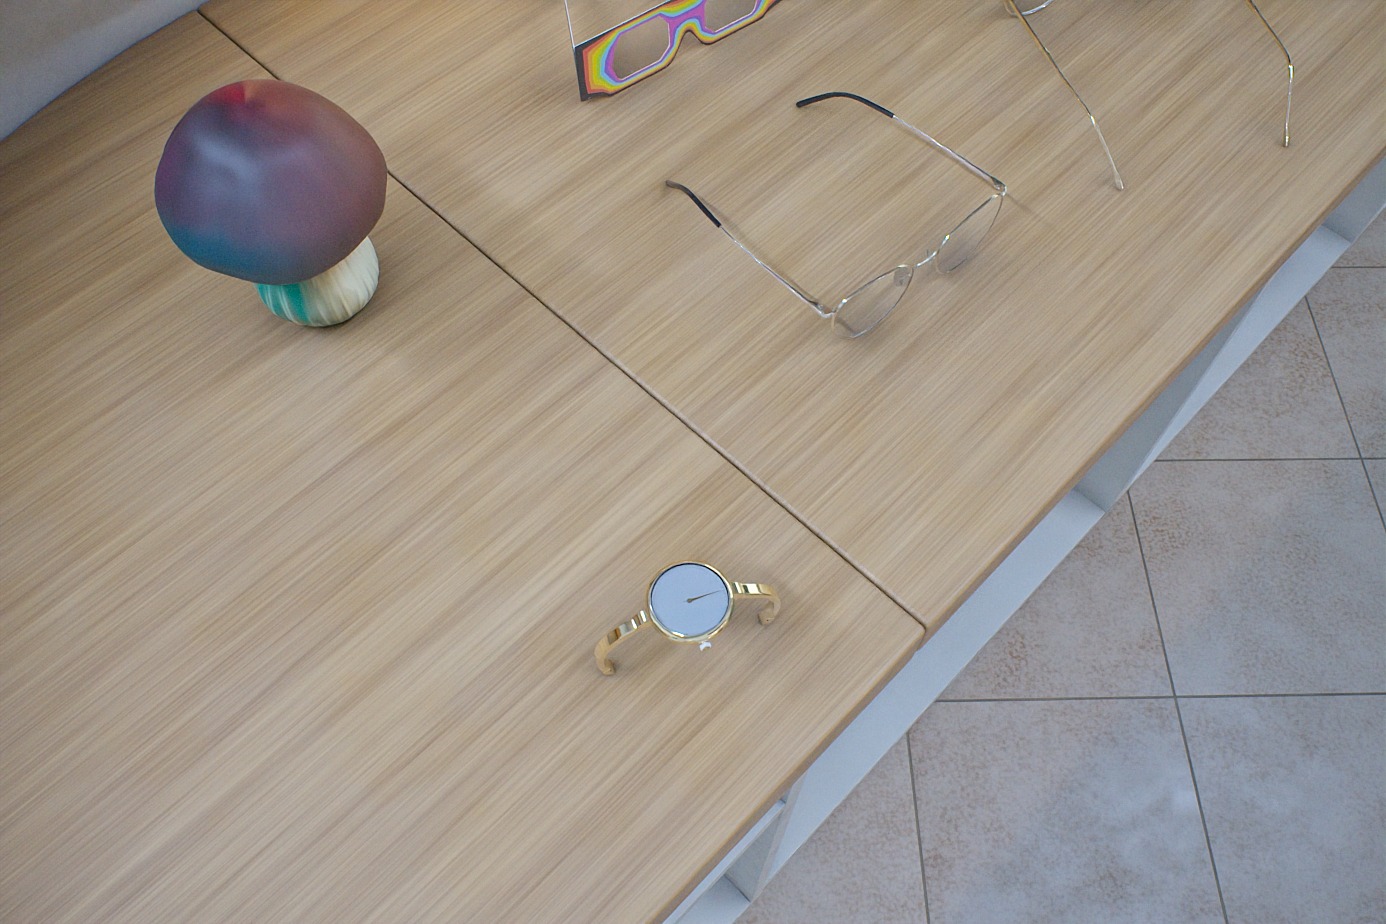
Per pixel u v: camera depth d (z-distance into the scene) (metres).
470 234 0.633
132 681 0.507
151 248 0.623
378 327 0.601
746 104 0.686
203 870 0.470
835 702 0.510
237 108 0.498
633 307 0.612
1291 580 1.537
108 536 0.540
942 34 0.719
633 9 0.723
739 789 0.491
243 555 0.537
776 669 0.517
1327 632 1.503
